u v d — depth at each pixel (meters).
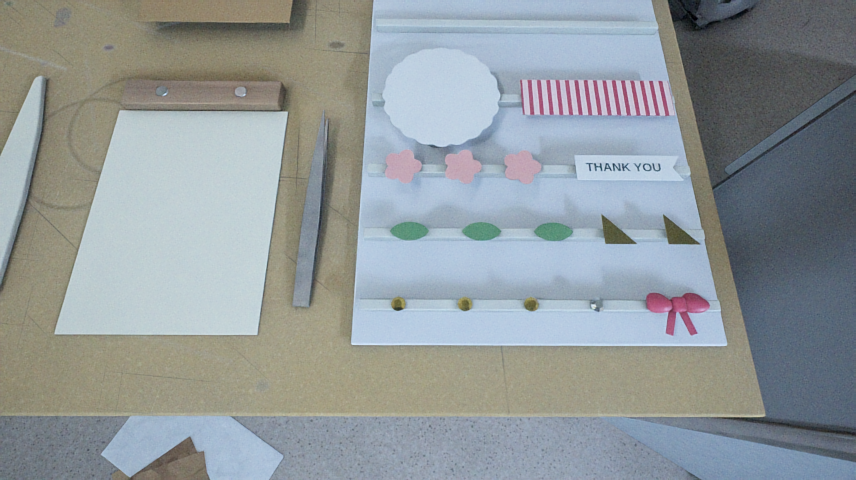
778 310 0.443
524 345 0.235
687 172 0.259
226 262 0.248
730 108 1.234
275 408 0.223
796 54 1.302
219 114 0.281
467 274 0.244
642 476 0.917
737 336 0.237
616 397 0.226
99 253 0.249
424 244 0.250
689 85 1.260
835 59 1.297
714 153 1.184
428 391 0.226
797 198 0.519
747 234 0.584
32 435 0.933
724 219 0.674
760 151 0.778
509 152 0.271
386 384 0.227
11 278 0.245
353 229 0.256
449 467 0.919
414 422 0.948
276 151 0.272
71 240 0.252
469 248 0.249
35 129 0.273
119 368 0.229
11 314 0.238
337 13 0.312
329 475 0.912
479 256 0.247
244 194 0.262
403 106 0.270
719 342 0.232
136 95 0.278
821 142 0.535
